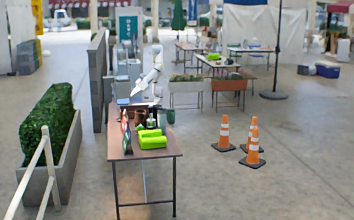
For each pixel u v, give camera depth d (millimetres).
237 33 9859
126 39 8181
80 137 4342
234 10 9588
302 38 10373
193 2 15706
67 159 3154
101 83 5515
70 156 3360
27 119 2913
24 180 1879
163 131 2847
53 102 3549
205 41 11920
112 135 2850
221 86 5510
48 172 2694
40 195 2873
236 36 9882
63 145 3372
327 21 13314
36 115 2995
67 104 3883
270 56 10334
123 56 6733
